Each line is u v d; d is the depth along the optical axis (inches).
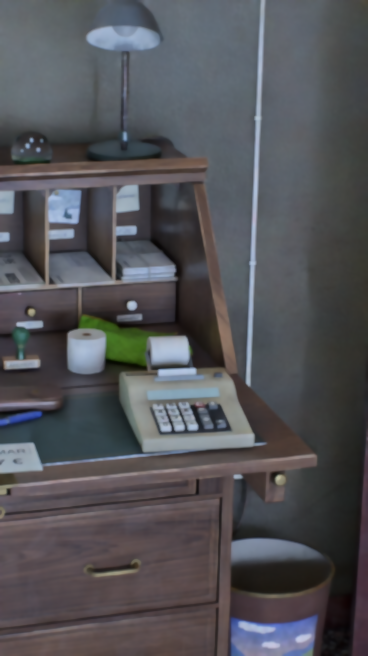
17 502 107.65
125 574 111.57
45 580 109.94
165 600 112.98
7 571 108.93
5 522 107.83
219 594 114.21
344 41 124.71
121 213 122.79
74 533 109.53
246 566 131.29
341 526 137.51
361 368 133.57
